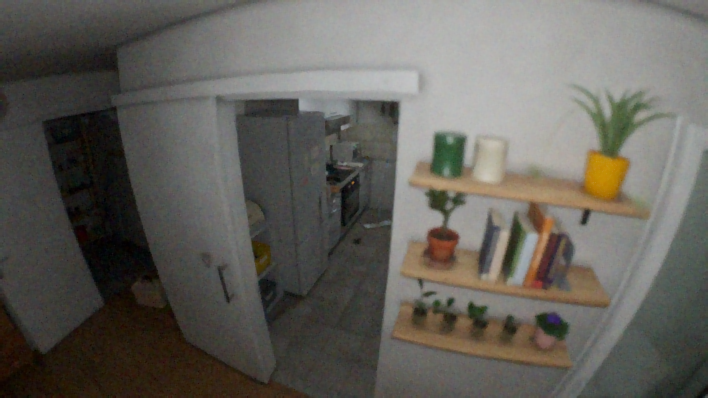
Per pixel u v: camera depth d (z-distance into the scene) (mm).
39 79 1652
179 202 1461
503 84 769
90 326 2127
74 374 1601
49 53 1079
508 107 787
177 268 1734
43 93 1716
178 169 1370
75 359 1737
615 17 560
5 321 1261
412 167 972
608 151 601
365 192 4614
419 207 1012
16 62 1011
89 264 3069
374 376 1970
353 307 2719
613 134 571
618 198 630
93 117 3020
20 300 1528
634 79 594
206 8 983
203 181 1319
